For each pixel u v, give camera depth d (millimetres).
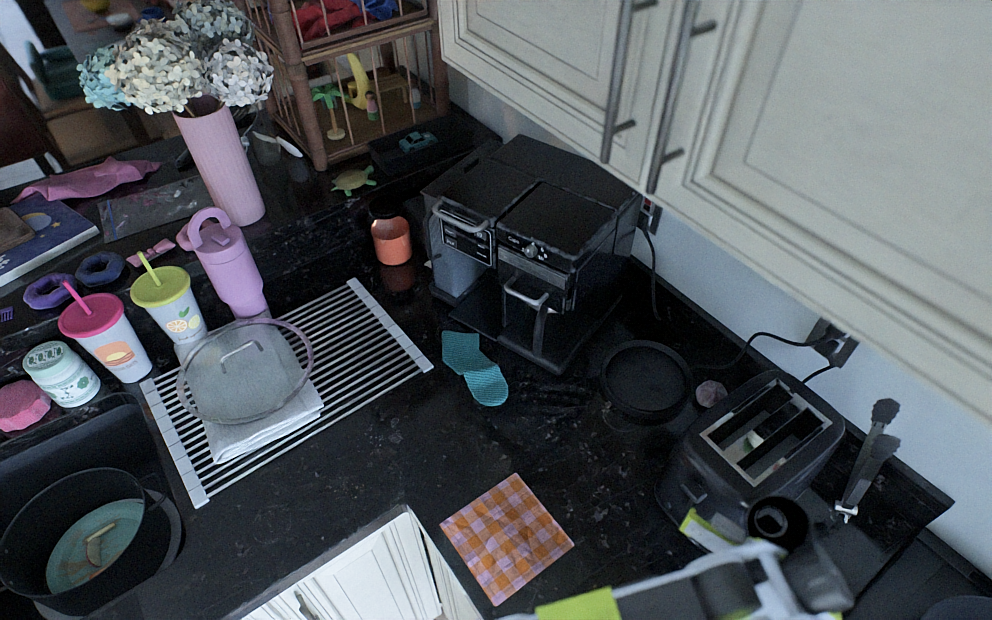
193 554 958
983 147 398
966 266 440
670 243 1178
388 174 1398
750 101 529
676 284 1218
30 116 2538
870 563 939
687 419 1122
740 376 1150
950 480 899
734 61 523
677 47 507
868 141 457
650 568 937
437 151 1435
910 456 938
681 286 1208
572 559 948
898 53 414
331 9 1301
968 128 400
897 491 962
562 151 1152
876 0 411
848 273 523
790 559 577
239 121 1578
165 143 1507
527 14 721
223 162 1163
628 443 1089
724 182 598
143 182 1393
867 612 885
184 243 1209
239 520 996
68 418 1147
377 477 1047
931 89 408
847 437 997
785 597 546
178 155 1469
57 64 2969
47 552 1172
